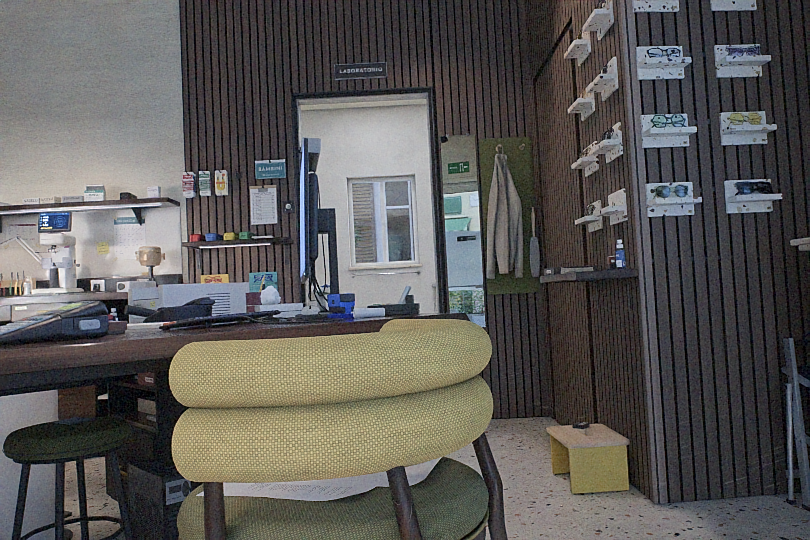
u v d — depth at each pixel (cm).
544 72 368.3
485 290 407.9
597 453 250.9
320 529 91.1
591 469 250.5
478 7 415.4
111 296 349.4
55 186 412.7
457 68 414.5
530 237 406.3
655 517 220.9
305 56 413.9
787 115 242.8
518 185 407.8
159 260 387.3
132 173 412.9
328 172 745.2
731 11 243.4
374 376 88.4
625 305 252.7
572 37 312.7
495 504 114.4
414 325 133.5
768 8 244.4
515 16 413.8
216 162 410.1
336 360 87.1
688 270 237.2
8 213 402.5
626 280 249.0
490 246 394.3
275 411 88.5
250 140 410.7
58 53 416.7
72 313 128.5
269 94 412.0
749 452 235.4
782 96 243.0
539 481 269.3
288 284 406.4
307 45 413.4
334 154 746.2
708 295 238.5
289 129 410.9
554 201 360.2
